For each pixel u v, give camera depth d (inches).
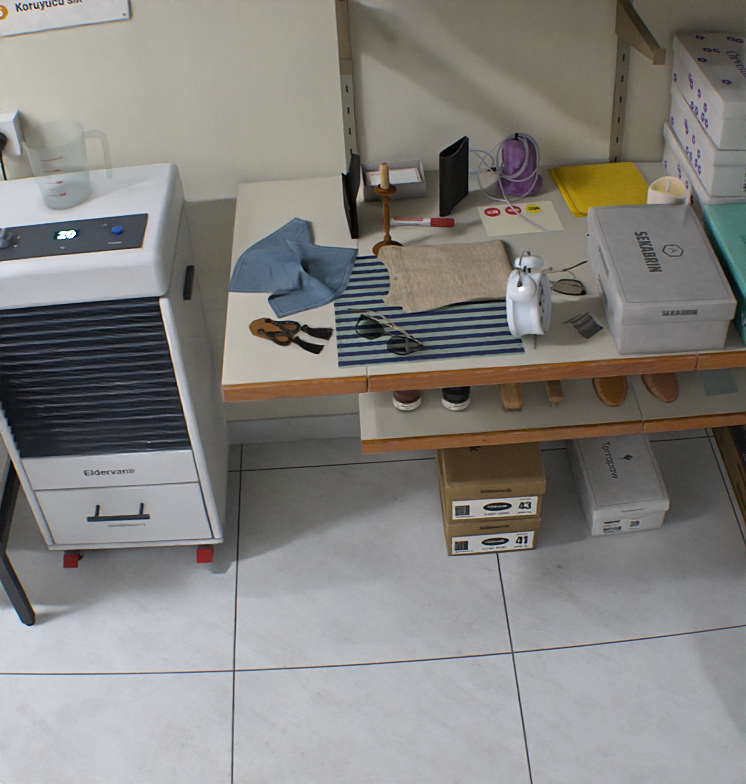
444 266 78.07
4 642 92.25
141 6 77.57
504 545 97.19
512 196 85.41
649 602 92.75
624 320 68.49
